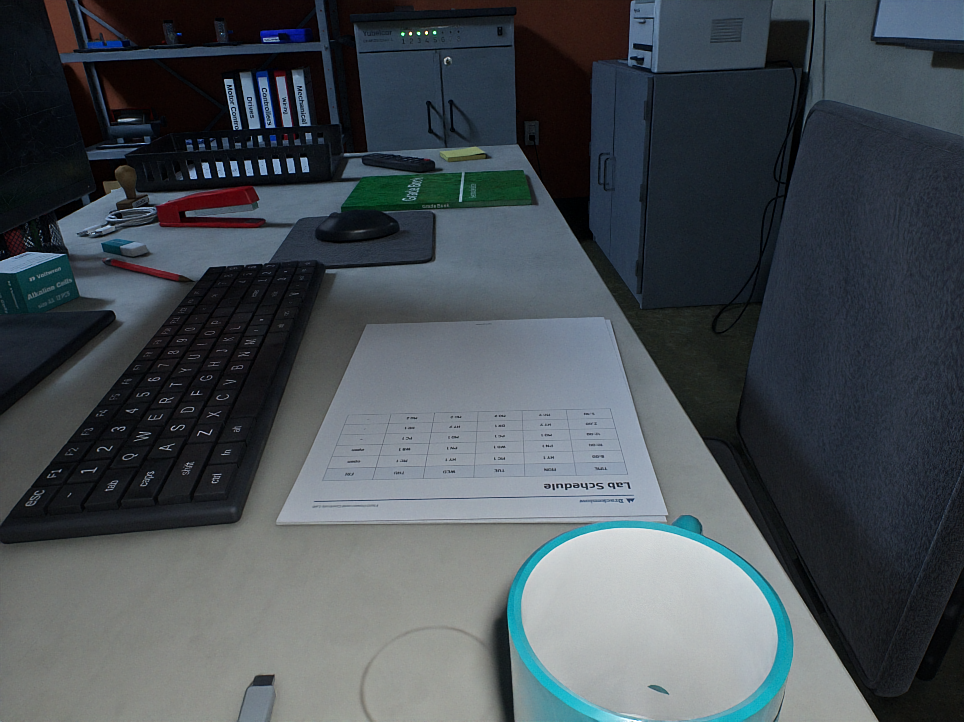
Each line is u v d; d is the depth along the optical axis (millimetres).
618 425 470
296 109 3292
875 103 1932
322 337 628
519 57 3439
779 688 179
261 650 316
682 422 475
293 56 3376
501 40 2860
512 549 369
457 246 860
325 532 387
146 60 3345
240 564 367
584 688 265
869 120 640
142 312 702
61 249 901
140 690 299
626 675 265
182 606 342
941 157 525
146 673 307
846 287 645
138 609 341
